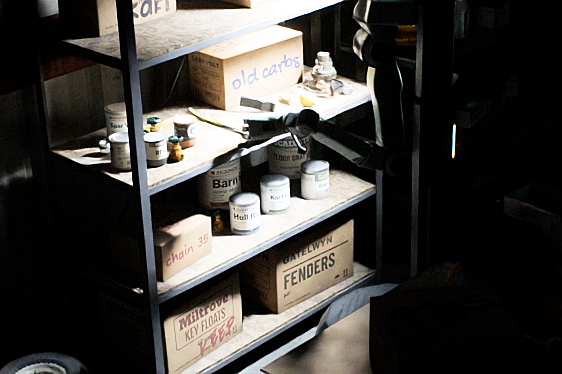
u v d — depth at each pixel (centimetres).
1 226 429.7
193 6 406.5
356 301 432.0
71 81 434.4
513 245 320.4
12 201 430.8
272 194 440.7
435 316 275.7
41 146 432.7
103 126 452.5
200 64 434.3
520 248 336.8
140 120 364.9
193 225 408.1
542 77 568.7
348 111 558.3
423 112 371.8
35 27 388.7
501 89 535.9
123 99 454.8
